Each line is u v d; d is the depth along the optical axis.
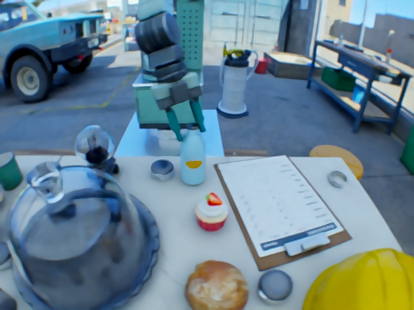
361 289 0.235
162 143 0.921
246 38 6.212
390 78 2.157
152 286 0.355
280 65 3.997
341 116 2.865
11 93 3.418
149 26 0.387
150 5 0.391
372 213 0.503
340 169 0.650
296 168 0.639
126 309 0.315
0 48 2.341
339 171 0.619
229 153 1.214
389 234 0.445
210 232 0.460
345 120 2.770
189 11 0.820
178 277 0.374
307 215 0.495
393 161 2.046
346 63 2.548
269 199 0.534
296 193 0.553
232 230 0.466
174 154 0.863
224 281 0.313
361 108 2.333
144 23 0.392
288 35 6.224
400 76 2.083
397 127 2.523
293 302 0.337
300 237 0.446
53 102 2.912
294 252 0.410
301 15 5.195
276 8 5.721
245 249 0.429
